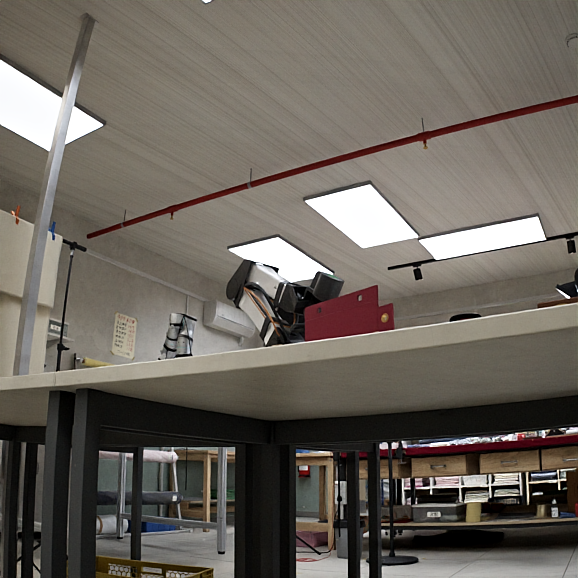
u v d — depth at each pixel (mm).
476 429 1210
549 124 3764
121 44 3017
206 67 3256
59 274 4868
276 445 1458
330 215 5150
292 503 1476
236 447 1494
